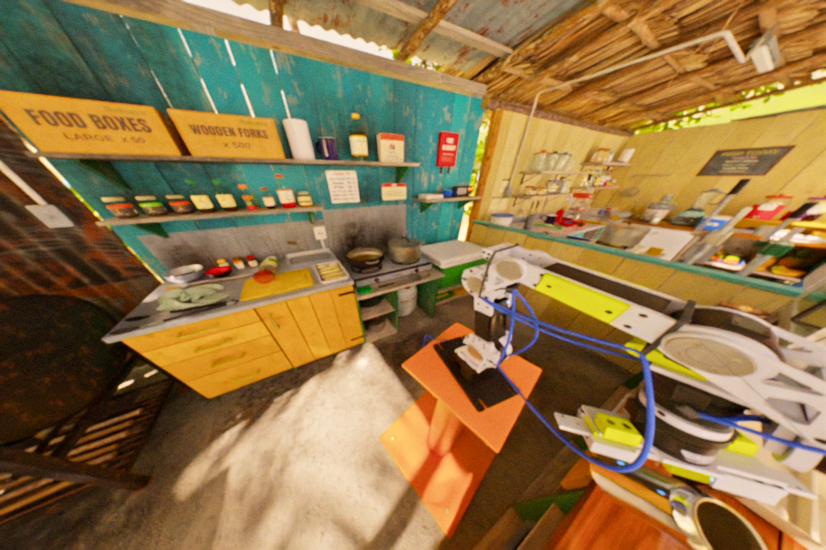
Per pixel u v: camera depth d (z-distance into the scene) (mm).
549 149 2068
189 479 882
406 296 1714
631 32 1123
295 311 1085
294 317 1103
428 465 914
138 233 1029
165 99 849
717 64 1409
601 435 233
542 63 1376
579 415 271
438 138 1496
